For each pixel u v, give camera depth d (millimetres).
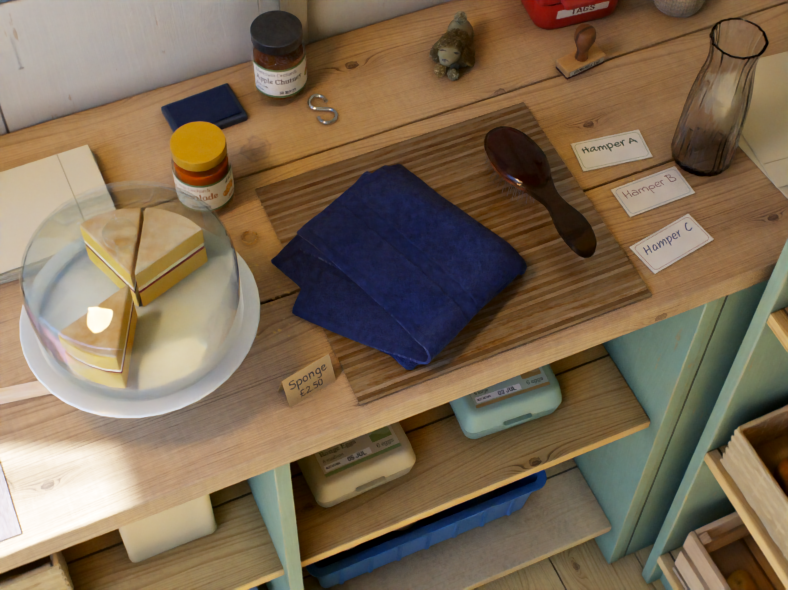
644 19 1810
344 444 1807
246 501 1831
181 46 1682
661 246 1584
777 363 1726
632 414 1924
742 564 2169
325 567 2046
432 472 1863
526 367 1512
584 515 2236
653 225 1605
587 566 2310
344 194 1604
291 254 1544
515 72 1747
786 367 1751
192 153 1517
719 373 1836
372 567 2141
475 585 2167
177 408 1349
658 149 1675
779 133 1690
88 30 1597
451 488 1849
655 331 1801
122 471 1400
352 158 1651
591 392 1944
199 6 1642
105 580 1761
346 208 1566
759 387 1767
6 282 1536
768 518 1795
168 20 1639
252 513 1821
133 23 1619
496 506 2113
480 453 1882
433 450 1883
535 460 1877
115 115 1688
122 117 1687
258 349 1491
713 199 1630
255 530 1807
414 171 1641
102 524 1379
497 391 1861
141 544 1739
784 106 1717
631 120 1702
